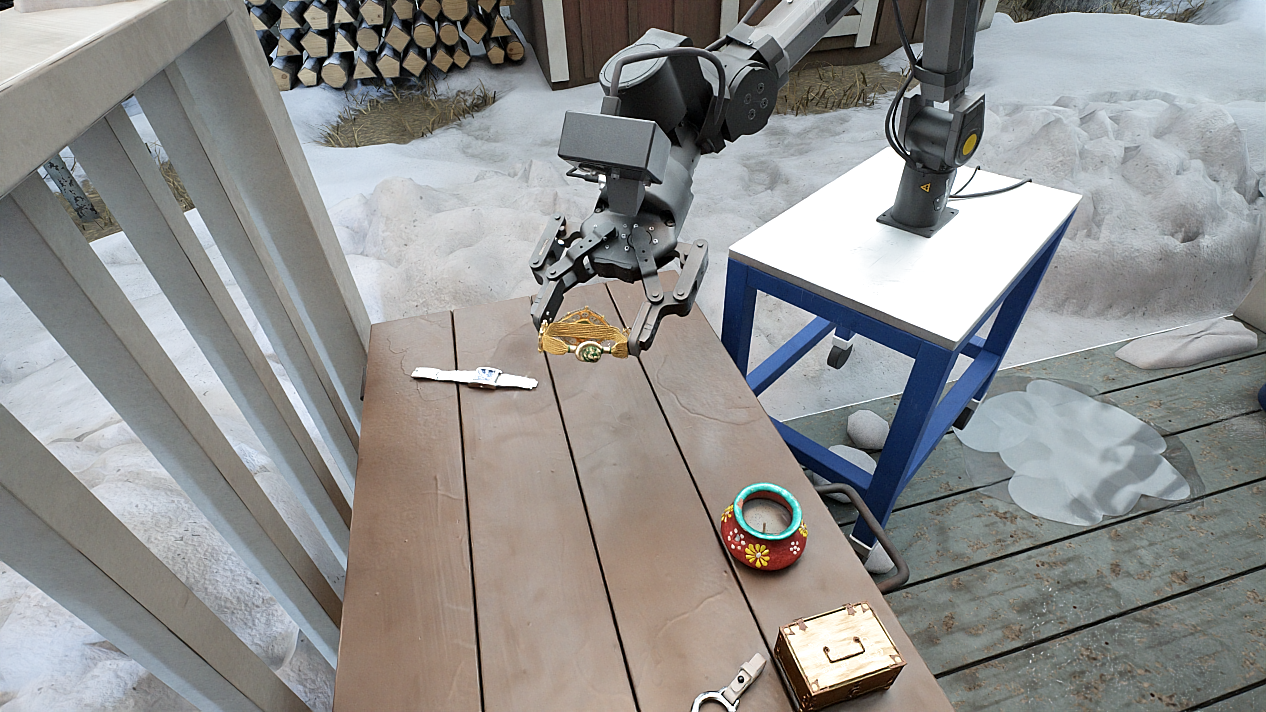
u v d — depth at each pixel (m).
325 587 0.605
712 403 0.676
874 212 0.882
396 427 0.667
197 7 0.486
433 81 3.164
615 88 0.413
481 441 0.646
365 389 0.717
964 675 0.925
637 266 0.466
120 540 0.333
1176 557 1.060
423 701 0.447
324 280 0.763
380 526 0.567
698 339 0.766
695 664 0.460
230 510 0.478
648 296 0.447
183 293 0.485
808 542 0.537
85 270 0.350
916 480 1.210
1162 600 1.009
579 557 0.534
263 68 0.654
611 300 0.841
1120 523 1.124
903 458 0.784
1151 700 0.888
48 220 0.328
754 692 0.443
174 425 0.416
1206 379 1.398
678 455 0.620
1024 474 1.207
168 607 0.362
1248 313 1.539
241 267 0.609
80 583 0.317
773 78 0.516
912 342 0.692
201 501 0.464
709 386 0.698
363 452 0.640
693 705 0.434
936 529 1.122
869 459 1.177
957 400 0.992
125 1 0.429
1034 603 1.007
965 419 1.169
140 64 0.381
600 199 0.498
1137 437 1.268
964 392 1.006
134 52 0.377
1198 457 1.226
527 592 0.511
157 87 0.498
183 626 0.372
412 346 0.778
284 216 0.702
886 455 0.802
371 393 0.711
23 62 0.294
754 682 0.449
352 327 0.816
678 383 0.704
